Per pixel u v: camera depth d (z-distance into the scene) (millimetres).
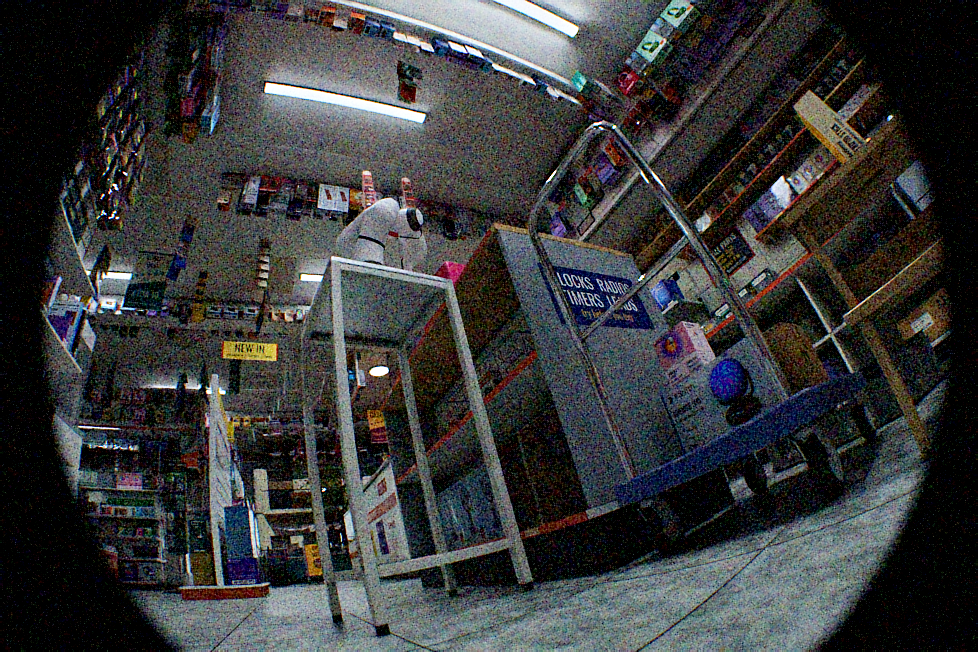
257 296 2794
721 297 2780
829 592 184
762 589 261
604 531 742
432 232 3512
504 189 3602
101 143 1120
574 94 2881
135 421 3877
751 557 376
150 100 1837
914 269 324
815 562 251
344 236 1348
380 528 3165
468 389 1032
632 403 968
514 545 825
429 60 2377
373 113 2609
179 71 1714
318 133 2598
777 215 2209
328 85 2310
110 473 5626
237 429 5888
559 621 434
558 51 2095
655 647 244
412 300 1218
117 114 1196
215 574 2310
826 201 538
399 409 2041
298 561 6475
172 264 2346
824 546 274
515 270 1041
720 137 2539
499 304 1444
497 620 540
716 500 946
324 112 2473
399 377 1753
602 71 2270
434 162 3150
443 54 1806
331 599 811
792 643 151
